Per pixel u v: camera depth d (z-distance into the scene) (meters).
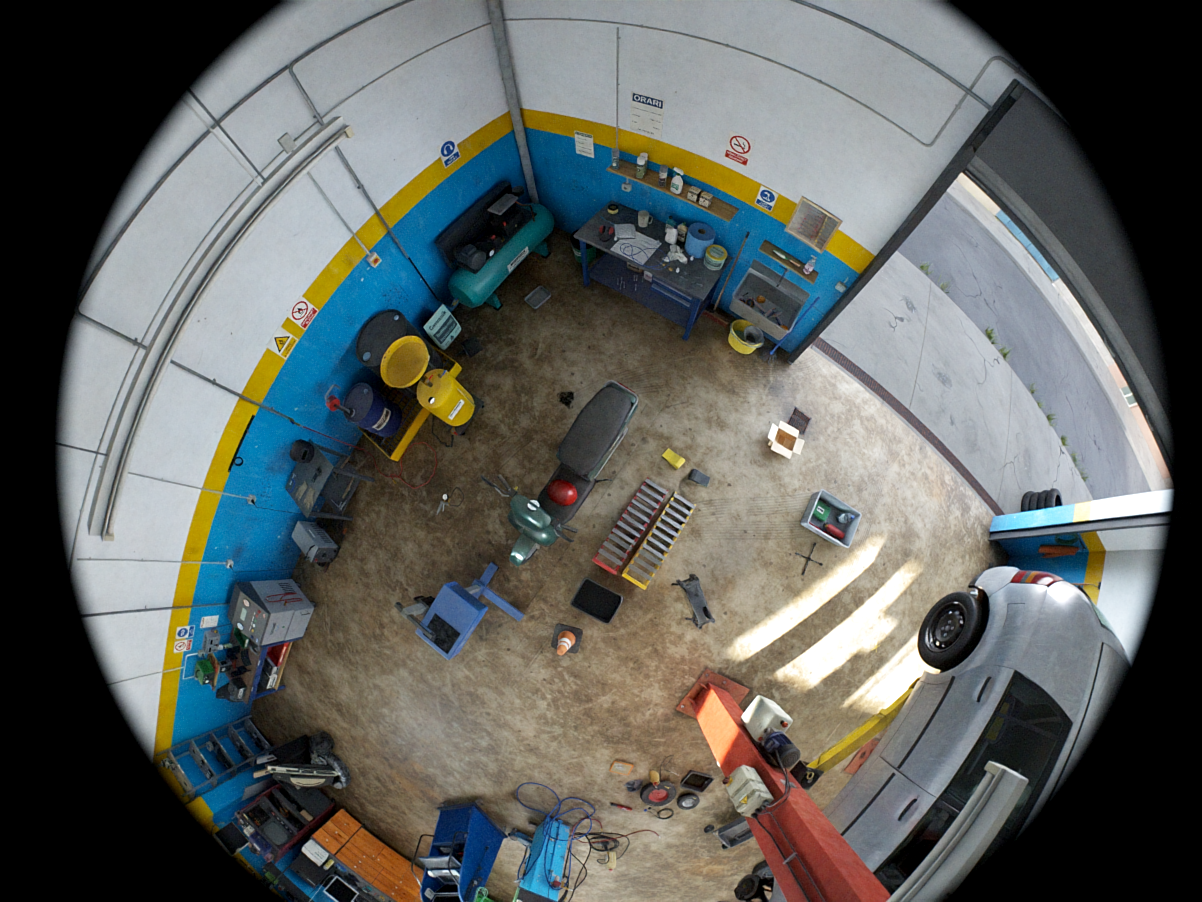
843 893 0.493
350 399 3.103
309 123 1.166
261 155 1.033
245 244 1.351
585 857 2.671
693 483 3.692
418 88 1.642
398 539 3.558
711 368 3.945
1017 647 0.987
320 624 3.303
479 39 1.598
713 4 1.009
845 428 3.814
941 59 0.602
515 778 2.983
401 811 2.723
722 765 1.980
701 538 3.581
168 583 1.478
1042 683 0.727
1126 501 1.229
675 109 2.013
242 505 2.343
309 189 1.562
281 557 3.142
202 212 0.902
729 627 3.390
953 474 3.691
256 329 1.835
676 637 3.377
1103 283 0.617
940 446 3.784
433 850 2.003
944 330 4.169
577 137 2.740
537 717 3.179
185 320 0.486
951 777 0.839
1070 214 0.581
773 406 3.860
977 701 1.028
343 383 3.122
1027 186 0.692
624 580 3.500
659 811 2.876
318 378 2.763
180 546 1.610
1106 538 1.524
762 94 1.536
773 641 3.345
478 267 3.395
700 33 1.266
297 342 2.317
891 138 1.255
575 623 3.409
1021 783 0.205
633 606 3.446
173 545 1.525
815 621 3.376
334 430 3.312
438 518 3.612
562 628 3.377
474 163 2.806
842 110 1.309
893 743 1.413
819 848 0.784
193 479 1.668
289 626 2.823
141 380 0.405
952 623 1.670
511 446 3.768
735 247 3.115
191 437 1.554
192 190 0.756
